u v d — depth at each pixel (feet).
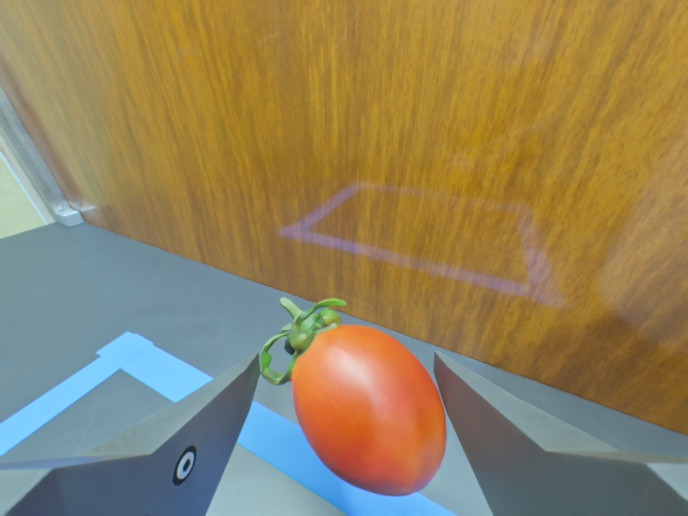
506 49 0.589
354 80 0.747
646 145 0.568
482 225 0.783
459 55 0.627
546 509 0.203
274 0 0.740
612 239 0.668
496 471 0.256
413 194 0.827
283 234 1.154
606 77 0.547
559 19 0.537
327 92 0.794
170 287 1.362
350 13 0.679
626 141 0.577
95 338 1.092
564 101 0.588
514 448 0.231
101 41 1.079
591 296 0.749
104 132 1.356
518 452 0.227
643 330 0.735
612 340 0.781
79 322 1.162
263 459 0.748
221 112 0.991
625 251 0.668
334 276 1.141
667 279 0.660
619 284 0.707
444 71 0.652
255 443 0.781
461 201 0.776
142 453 0.203
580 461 0.175
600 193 0.636
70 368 0.979
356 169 0.869
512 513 0.238
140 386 0.923
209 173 1.172
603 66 0.542
